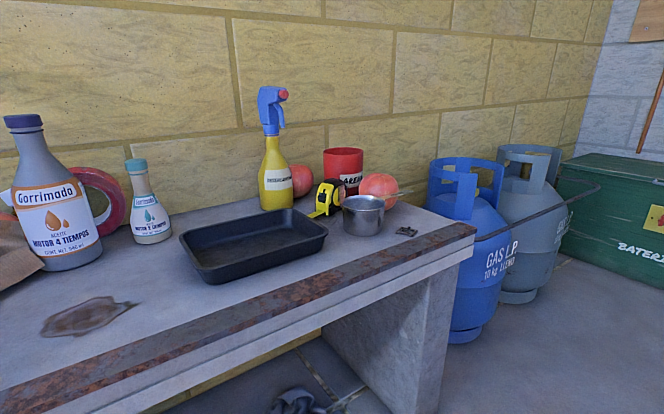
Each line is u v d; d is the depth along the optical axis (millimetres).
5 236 484
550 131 1539
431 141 1106
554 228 1091
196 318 396
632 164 1415
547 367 962
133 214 562
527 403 858
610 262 1415
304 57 771
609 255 1412
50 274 493
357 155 710
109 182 586
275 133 664
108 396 326
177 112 660
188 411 855
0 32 496
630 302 1227
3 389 308
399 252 532
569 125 1629
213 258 524
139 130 634
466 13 1013
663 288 1290
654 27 1395
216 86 686
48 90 545
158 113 643
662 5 1362
